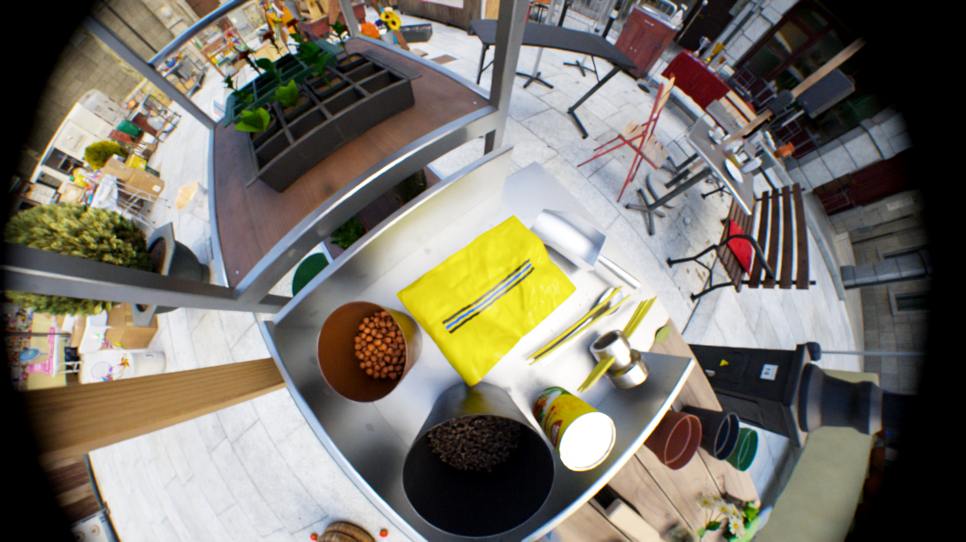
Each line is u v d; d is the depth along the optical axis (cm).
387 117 22.6
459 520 14.3
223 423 89.2
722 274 116.2
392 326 26.1
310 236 19.9
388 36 139.7
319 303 22.7
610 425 16.9
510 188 34.0
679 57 118.7
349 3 23.9
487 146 31.6
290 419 95.7
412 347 20.8
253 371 15.4
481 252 30.2
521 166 137.9
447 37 198.5
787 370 26.9
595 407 26.2
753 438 16.3
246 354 103.2
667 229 131.2
